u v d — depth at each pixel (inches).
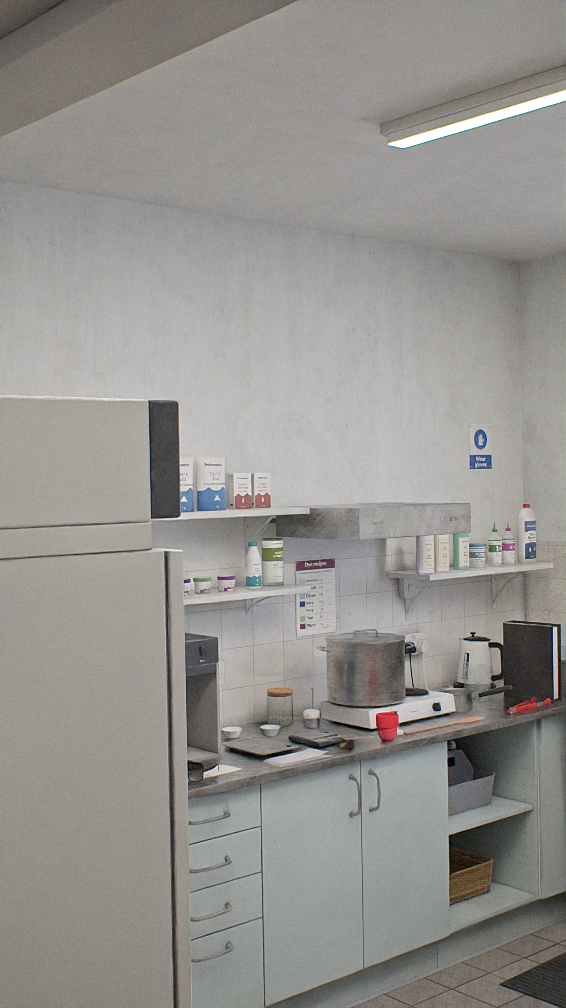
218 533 177.32
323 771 159.54
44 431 60.15
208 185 158.93
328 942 160.39
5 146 138.50
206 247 175.43
